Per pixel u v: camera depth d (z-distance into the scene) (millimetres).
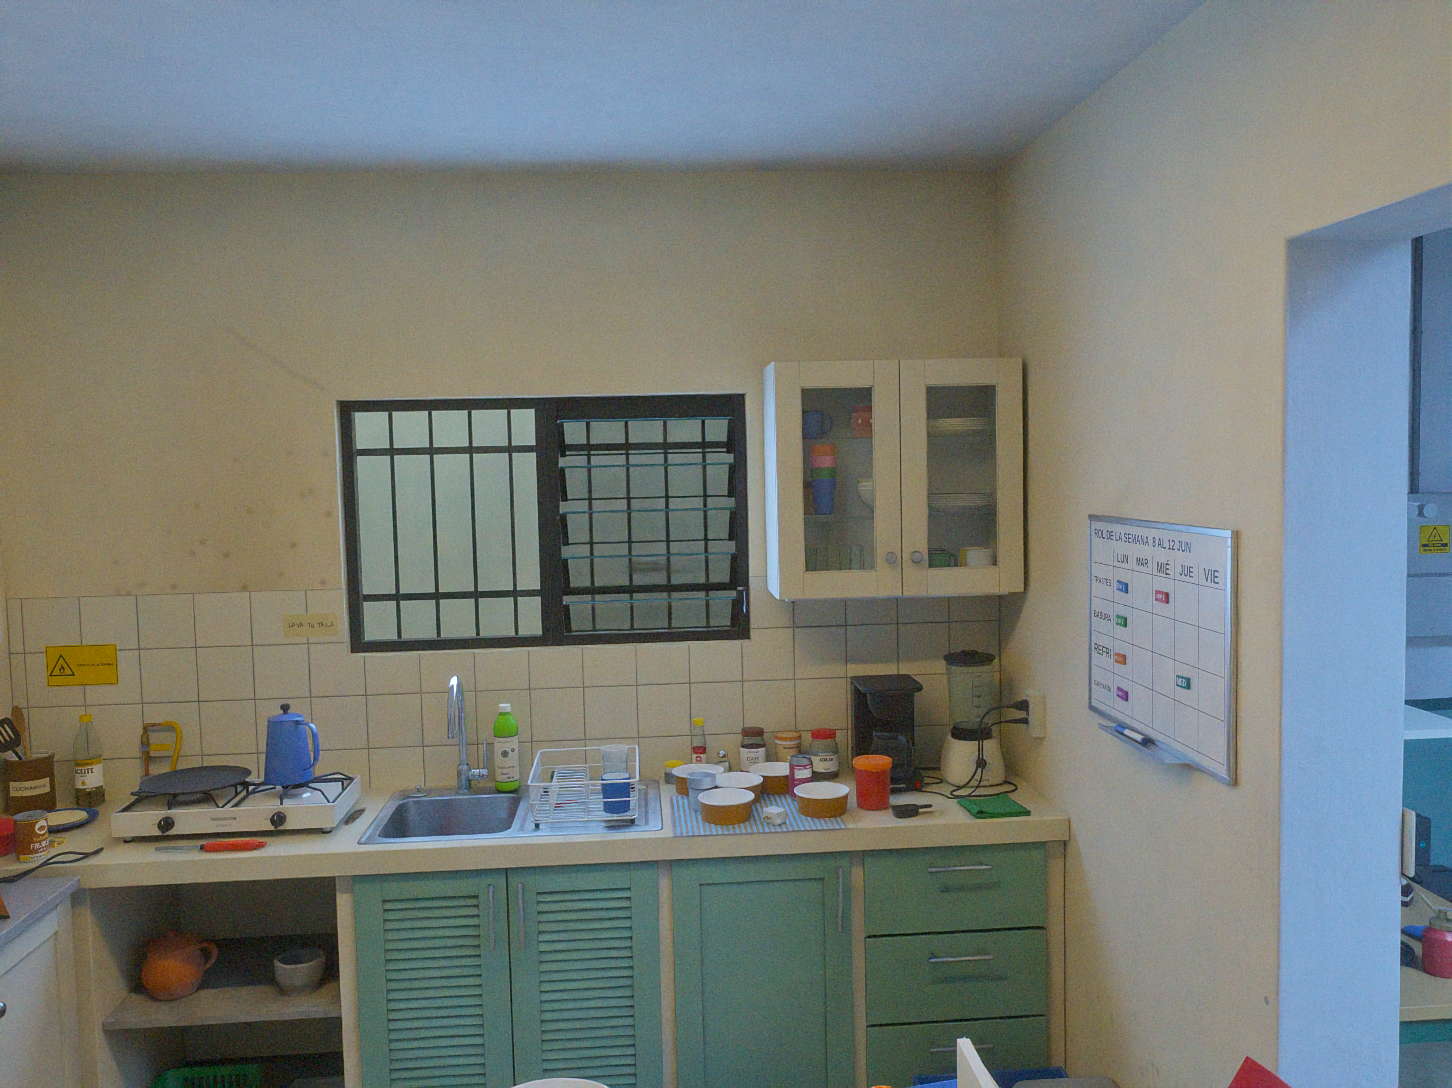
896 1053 3133
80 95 2672
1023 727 3470
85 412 3408
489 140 3117
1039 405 3255
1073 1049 3135
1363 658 2076
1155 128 2498
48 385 3394
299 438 3461
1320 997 2112
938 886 3112
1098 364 2835
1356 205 1816
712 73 2619
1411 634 3663
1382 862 2105
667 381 3536
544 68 2560
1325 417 2042
